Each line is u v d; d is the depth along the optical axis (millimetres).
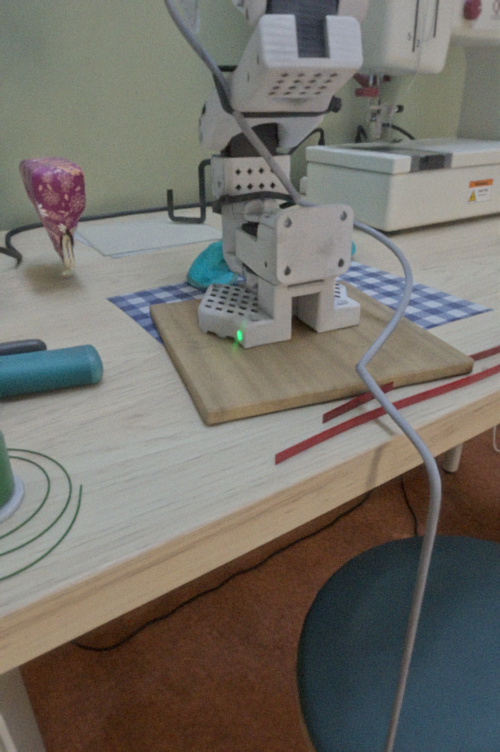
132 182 780
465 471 1446
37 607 186
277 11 249
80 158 729
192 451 261
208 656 980
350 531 1257
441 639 481
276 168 311
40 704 901
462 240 615
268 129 366
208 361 325
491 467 1460
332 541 1230
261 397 286
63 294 466
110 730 863
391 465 278
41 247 611
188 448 263
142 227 686
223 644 1001
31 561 200
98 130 728
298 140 369
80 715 885
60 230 445
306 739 449
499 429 1622
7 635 184
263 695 914
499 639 479
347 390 299
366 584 539
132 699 909
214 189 390
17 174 693
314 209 309
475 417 308
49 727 867
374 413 282
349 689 444
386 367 315
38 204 423
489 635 483
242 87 285
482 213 694
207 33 758
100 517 221
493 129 770
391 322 307
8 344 334
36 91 669
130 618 1054
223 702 904
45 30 649
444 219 661
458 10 594
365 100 953
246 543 236
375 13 558
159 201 814
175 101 770
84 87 698
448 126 1092
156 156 785
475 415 307
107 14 680
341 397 300
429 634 486
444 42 593
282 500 239
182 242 615
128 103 736
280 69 248
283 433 273
